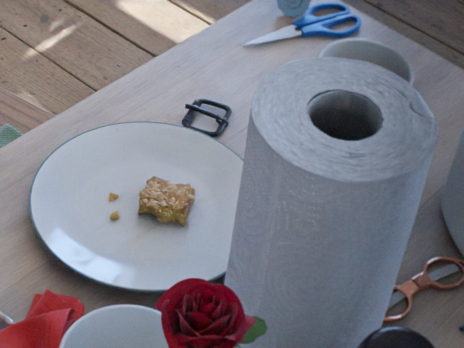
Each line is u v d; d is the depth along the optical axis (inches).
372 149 25.40
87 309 33.19
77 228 35.33
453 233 34.77
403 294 33.32
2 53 91.82
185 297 21.55
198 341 21.20
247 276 28.67
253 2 45.52
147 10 96.50
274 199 26.09
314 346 28.52
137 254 34.51
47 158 37.24
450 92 41.01
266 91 26.99
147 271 33.81
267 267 27.62
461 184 33.95
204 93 40.98
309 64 27.79
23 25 94.89
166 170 37.41
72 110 40.26
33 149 38.67
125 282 33.18
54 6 97.04
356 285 27.02
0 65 90.57
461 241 34.26
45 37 93.54
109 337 30.64
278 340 28.86
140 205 35.61
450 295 33.38
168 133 38.37
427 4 97.42
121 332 30.63
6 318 32.46
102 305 33.31
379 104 26.63
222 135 39.18
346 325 28.01
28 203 36.64
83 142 38.01
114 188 36.76
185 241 34.91
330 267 26.51
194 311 21.34
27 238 35.44
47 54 91.78
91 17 96.25
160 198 35.34
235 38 43.60
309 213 25.62
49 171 36.91
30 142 38.95
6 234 35.57
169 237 35.05
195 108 39.58
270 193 26.17
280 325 28.47
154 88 41.21
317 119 27.51
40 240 35.37
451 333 32.24
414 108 26.51
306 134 25.76
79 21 95.30
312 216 25.60
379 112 26.46
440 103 40.51
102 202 36.26
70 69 90.23
